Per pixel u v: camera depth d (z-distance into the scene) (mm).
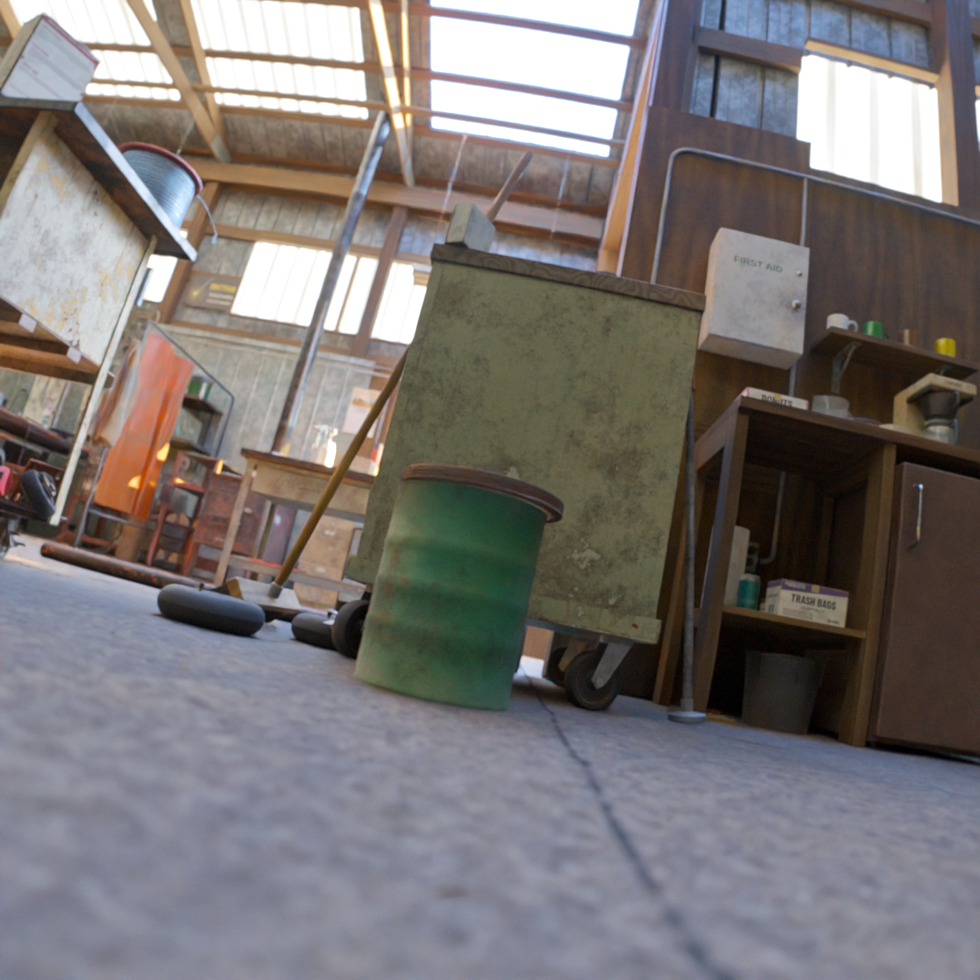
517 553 1084
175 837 266
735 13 3167
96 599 1273
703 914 307
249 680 769
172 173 1731
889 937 304
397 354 6927
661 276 2610
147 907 201
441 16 5699
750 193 2697
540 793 521
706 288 2574
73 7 6099
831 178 2717
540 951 238
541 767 638
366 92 6533
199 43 6201
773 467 2384
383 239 7224
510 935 248
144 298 7014
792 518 2399
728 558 1849
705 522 2399
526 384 1548
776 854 447
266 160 7423
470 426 1528
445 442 1520
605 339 1571
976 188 2730
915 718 1725
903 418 2310
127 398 4672
